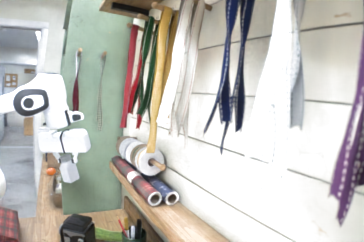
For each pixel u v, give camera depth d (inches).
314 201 11.33
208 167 19.81
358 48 9.29
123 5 30.40
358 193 9.30
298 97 10.95
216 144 18.97
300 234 11.86
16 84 294.78
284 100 10.33
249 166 15.77
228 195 17.50
